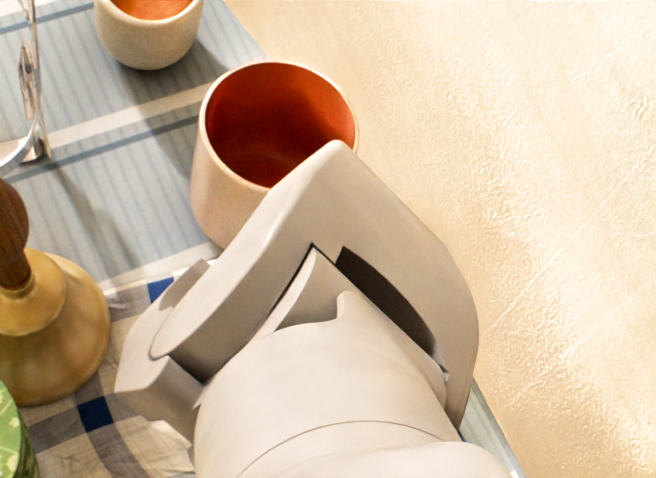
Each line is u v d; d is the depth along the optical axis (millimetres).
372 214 343
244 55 630
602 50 542
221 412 247
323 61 861
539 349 708
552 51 581
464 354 344
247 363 260
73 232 553
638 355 608
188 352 283
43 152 556
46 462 504
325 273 298
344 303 288
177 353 284
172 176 585
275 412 227
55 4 598
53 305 480
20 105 568
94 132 578
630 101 537
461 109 690
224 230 550
